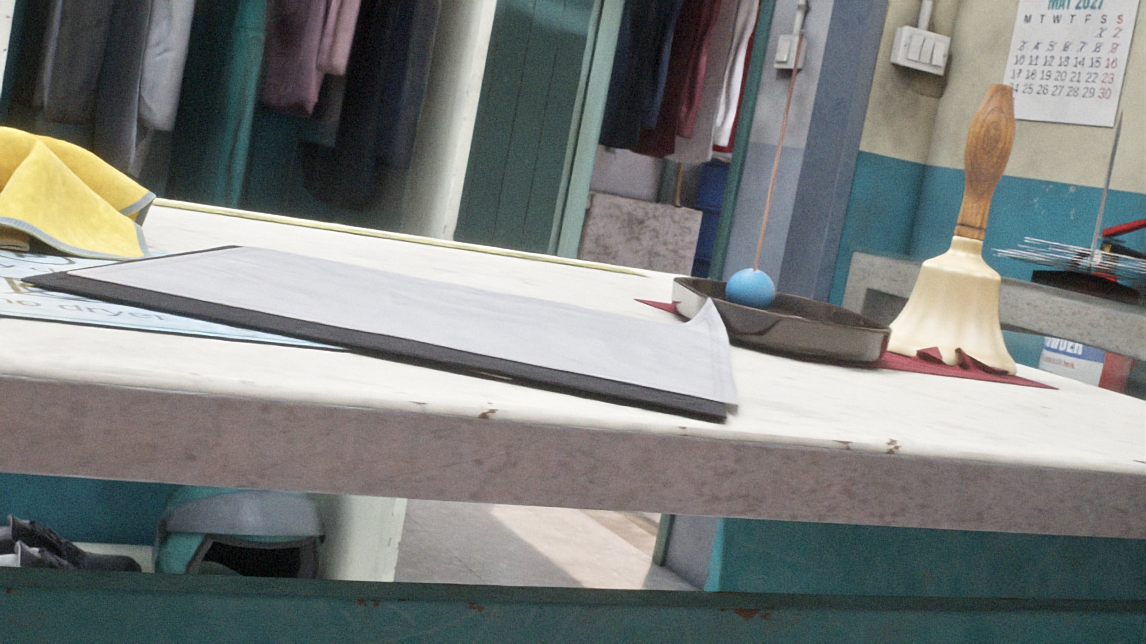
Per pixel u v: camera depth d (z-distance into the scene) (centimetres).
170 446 37.3
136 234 60.6
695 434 44.7
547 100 435.4
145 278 51.4
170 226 77.2
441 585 49.9
